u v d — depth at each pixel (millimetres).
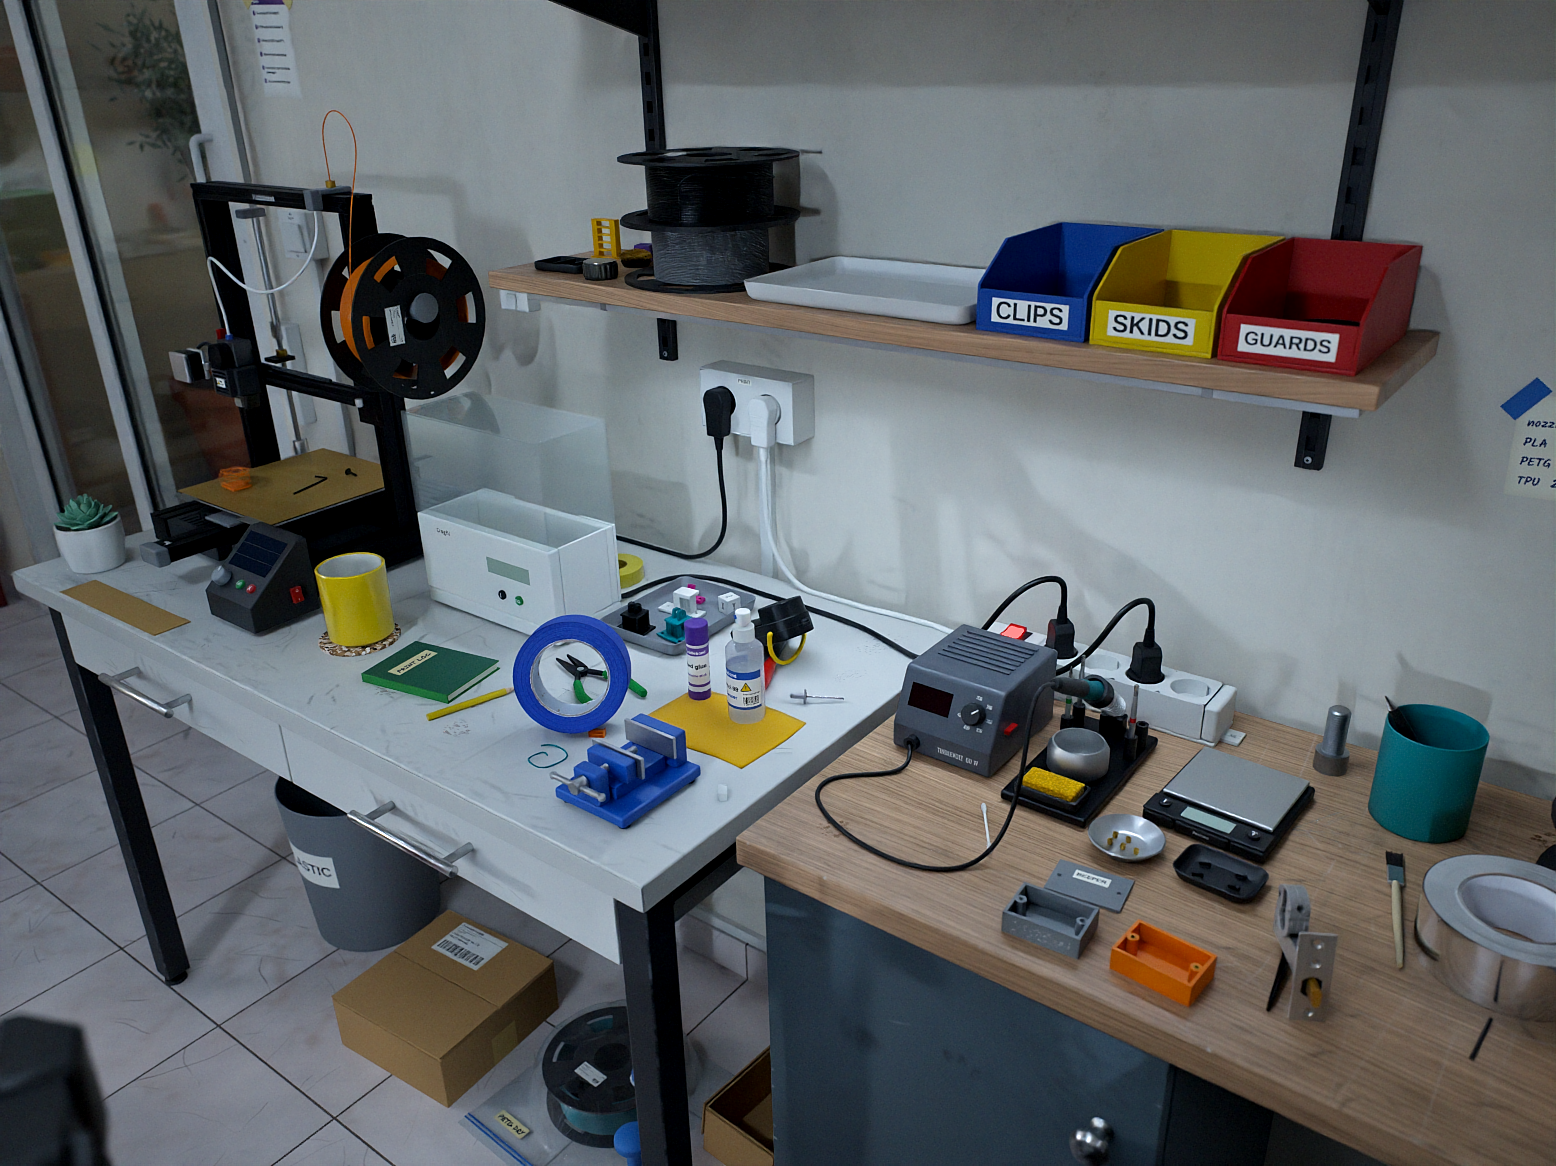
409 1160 1676
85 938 2115
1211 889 1004
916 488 1456
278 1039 1887
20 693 2934
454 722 1295
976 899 1010
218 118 2079
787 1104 1233
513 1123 1723
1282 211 1106
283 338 2130
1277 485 1193
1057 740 1178
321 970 2025
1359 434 1131
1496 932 887
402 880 2028
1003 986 992
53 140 2466
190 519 1752
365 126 1845
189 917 2158
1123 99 1157
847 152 1357
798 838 1093
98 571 1689
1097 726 1233
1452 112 1003
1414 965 929
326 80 1864
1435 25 990
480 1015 1792
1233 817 1077
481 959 1900
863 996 1103
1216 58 1096
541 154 1643
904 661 1397
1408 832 1068
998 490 1388
